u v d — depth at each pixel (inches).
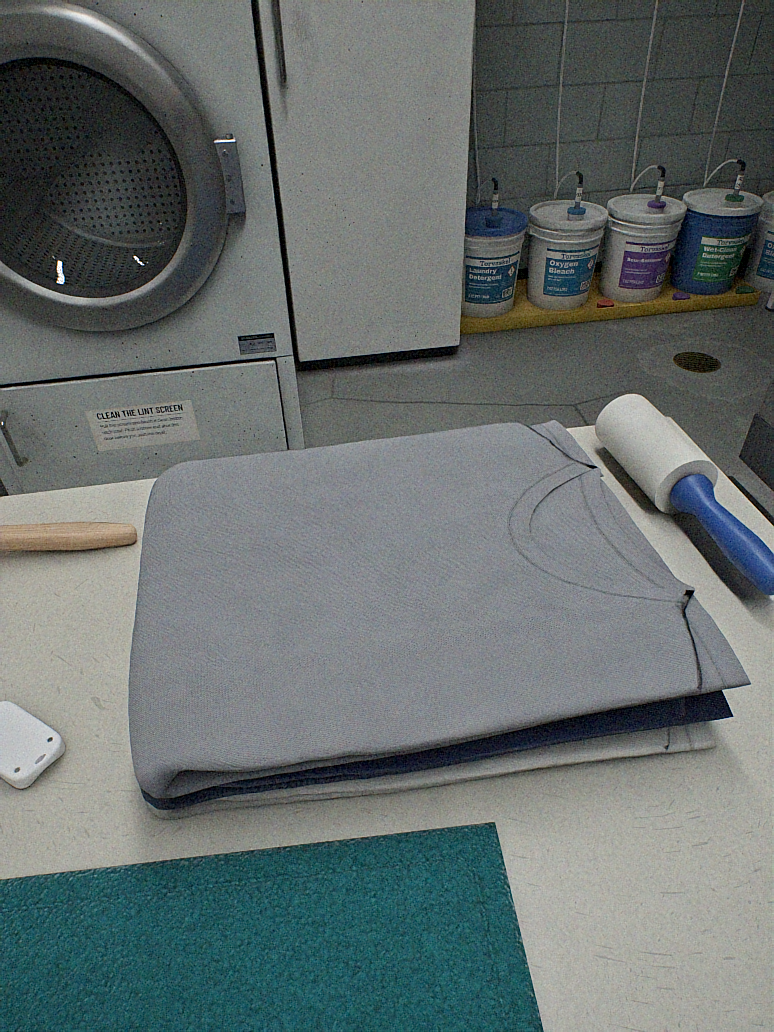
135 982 11.96
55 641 18.16
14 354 63.40
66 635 18.31
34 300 58.83
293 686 13.81
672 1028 11.41
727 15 104.79
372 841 13.73
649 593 16.06
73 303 59.58
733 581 19.24
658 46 105.81
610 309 114.35
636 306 114.85
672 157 116.74
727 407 93.37
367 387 100.01
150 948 12.36
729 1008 11.60
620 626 15.17
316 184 86.27
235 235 60.23
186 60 51.77
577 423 91.21
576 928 12.60
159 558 17.07
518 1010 11.50
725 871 13.30
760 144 117.95
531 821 14.14
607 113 110.58
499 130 109.38
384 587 16.31
